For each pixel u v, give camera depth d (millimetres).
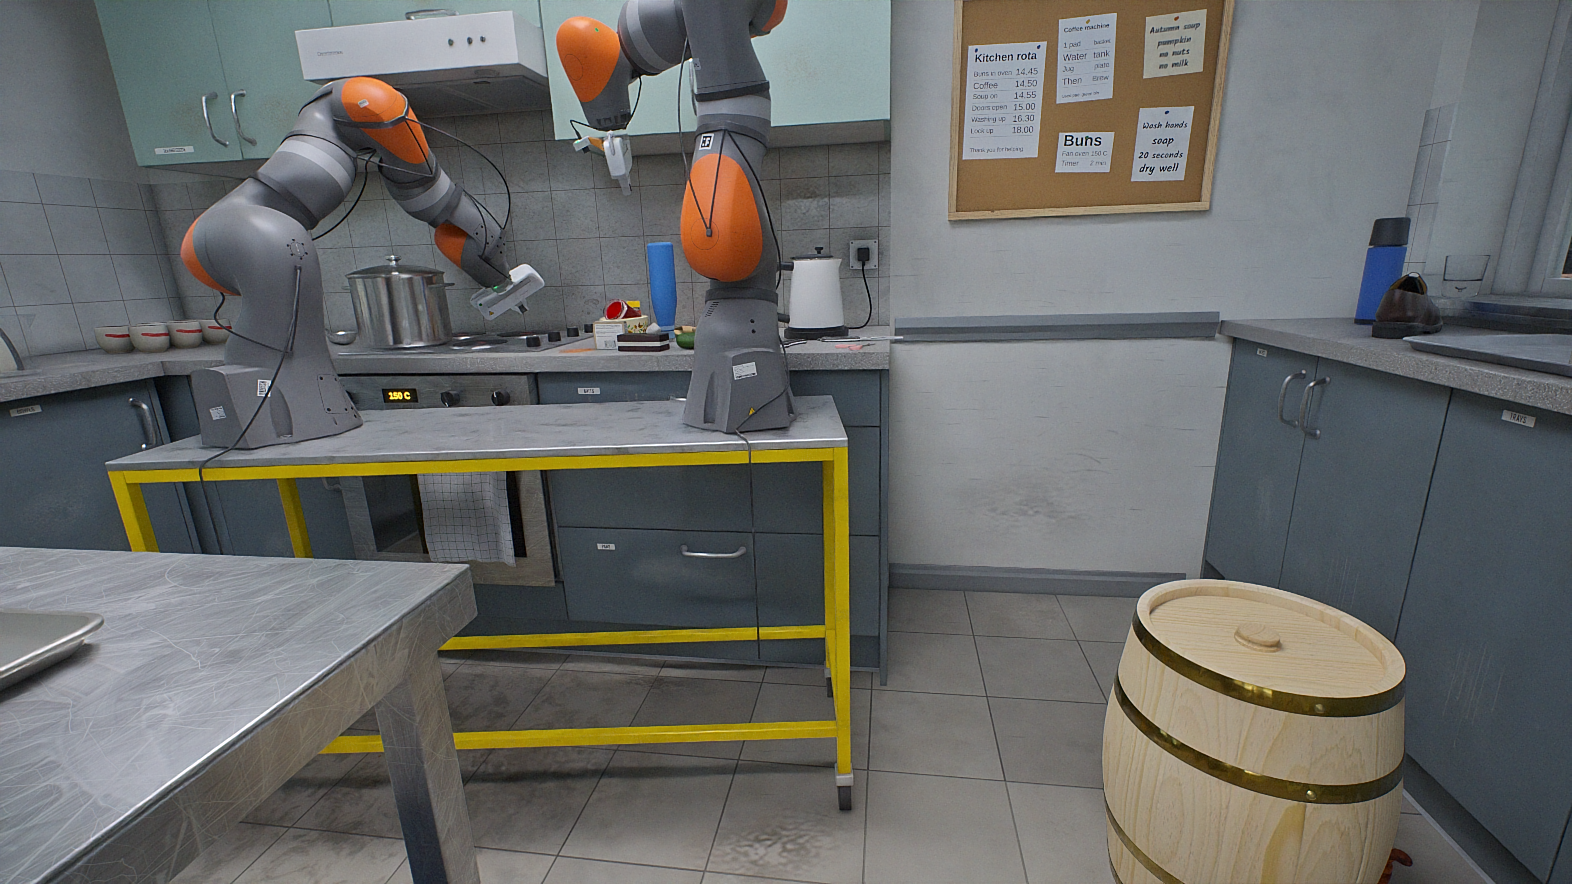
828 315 1811
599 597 1888
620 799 1470
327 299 2400
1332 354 1493
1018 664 1906
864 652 1884
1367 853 961
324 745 391
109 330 2033
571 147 2136
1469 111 1699
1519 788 1087
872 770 1530
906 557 2344
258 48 1874
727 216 1181
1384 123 1814
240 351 1277
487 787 1517
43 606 480
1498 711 1125
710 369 1299
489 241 1775
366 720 1758
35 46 2067
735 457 1218
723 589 1823
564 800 1473
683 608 1857
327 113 1446
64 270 2137
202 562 545
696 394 1324
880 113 1687
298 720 374
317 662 399
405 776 531
